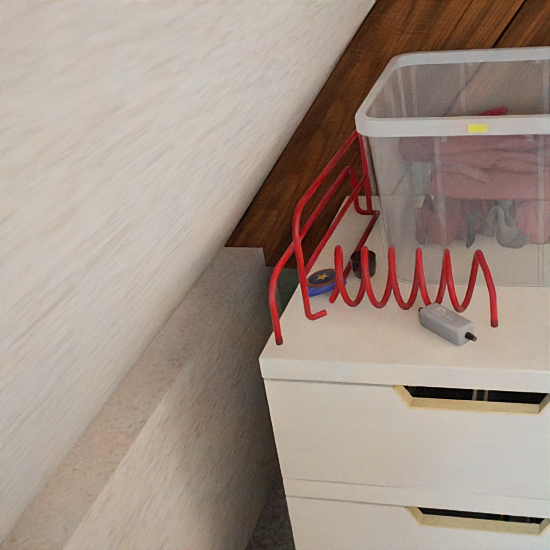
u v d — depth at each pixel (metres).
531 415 1.033
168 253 0.736
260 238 1.602
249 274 1.546
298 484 1.177
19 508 0.922
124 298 0.636
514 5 1.297
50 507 1.039
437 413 1.064
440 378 1.036
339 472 1.149
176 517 1.263
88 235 0.368
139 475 1.150
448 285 1.085
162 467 1.217
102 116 0.273
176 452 1.260
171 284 0.988
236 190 1.037
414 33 1.352
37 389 0.506
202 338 1.347
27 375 0.443
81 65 0.224
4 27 0.167
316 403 1.100
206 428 1.366
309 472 1.162
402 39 1.360
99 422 1.180
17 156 0.221
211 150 0.581
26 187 0.244
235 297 1.481
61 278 0.371
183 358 1.302
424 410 1.066
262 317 1.616
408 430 1.088
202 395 1.349
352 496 1.166
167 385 1.243
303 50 0.750
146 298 0.803
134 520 1.138
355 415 1.095
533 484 1.085
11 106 0.196
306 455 1.148
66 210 0.304
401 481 1.132
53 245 0.319
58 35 0.196
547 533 1.120
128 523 1.123
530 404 1.047
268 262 1.624
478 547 1.160
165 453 1.225
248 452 1.552
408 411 1.073
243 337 1.520
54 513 1.029
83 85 0.235
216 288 1.487
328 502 1.182
